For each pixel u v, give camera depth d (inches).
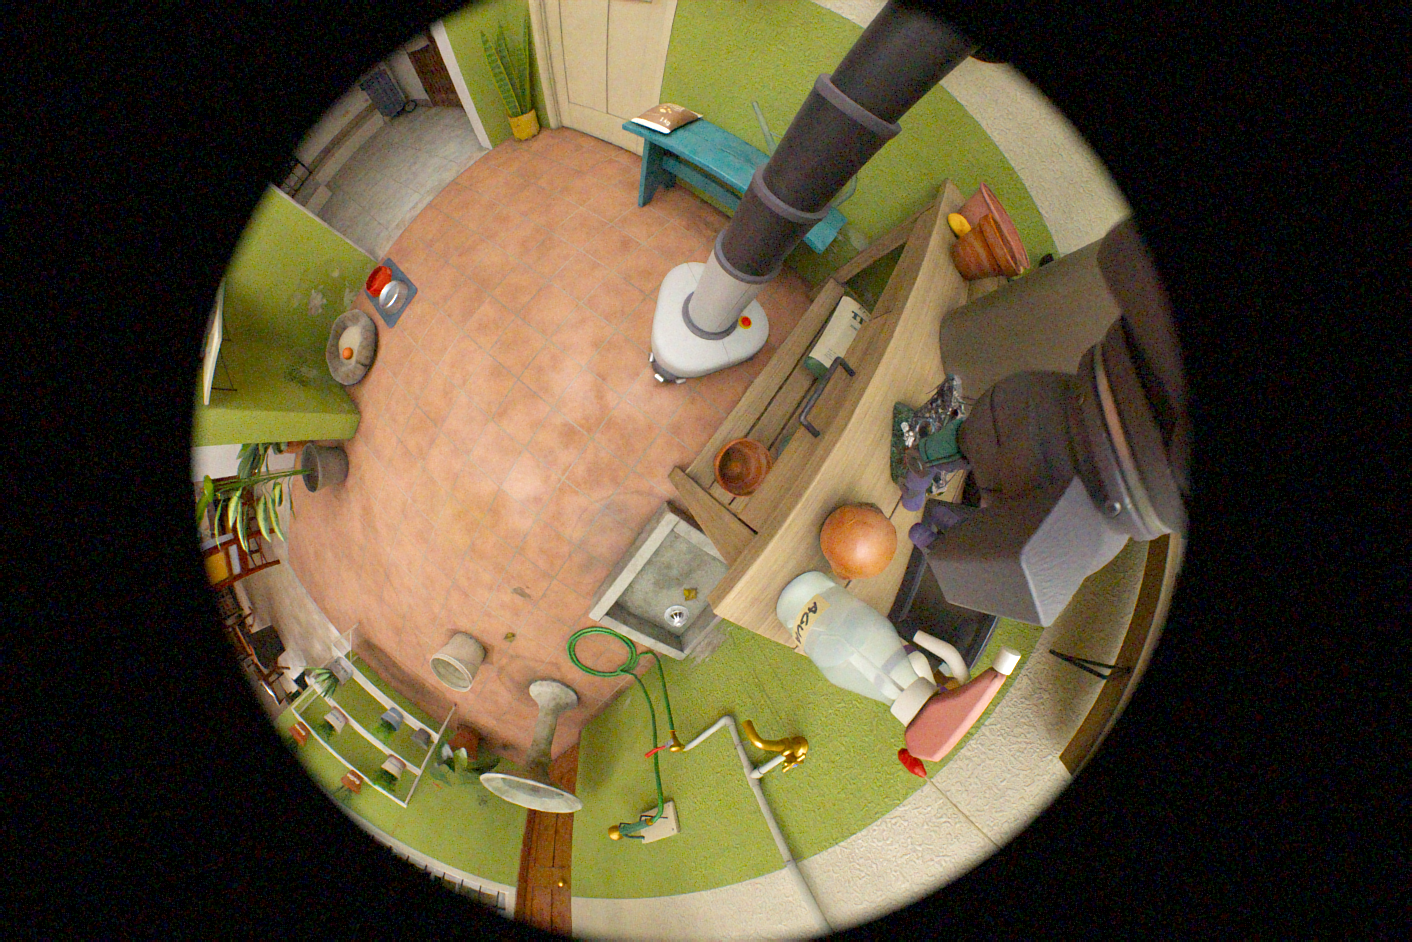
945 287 11.48
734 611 9.63
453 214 30.44
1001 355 7.47
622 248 38.84
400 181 23.36
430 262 30.91
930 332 11.09
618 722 36.93
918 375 10.91
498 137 27.53
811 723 16.92
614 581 35.92
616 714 39.41
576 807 17.93
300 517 23.78
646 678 42.54
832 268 39.13
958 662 3.45
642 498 42.38
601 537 41.47
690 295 31.36
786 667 24.50
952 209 12.23
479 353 35.53
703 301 25.70
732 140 24.02
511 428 37.66
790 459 14.58
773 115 18.50
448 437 35.27
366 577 30.72
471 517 36.84
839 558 8.02
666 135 22.25
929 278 11.08
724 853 8.01
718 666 32.52
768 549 9.70
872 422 10.34
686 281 31.40
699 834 11.15
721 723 22.98
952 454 2.45
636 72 17.03
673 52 11.87
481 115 18.95
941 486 8.53
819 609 7.79
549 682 39.45
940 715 2.90
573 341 38.71
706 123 23.03
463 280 33.33
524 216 34.37
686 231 40.65
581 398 39.62
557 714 35.17
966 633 6.95
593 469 40.65
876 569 7.48
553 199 35.10
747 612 9.74
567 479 39.95
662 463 42.65
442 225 30.20
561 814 22.09
